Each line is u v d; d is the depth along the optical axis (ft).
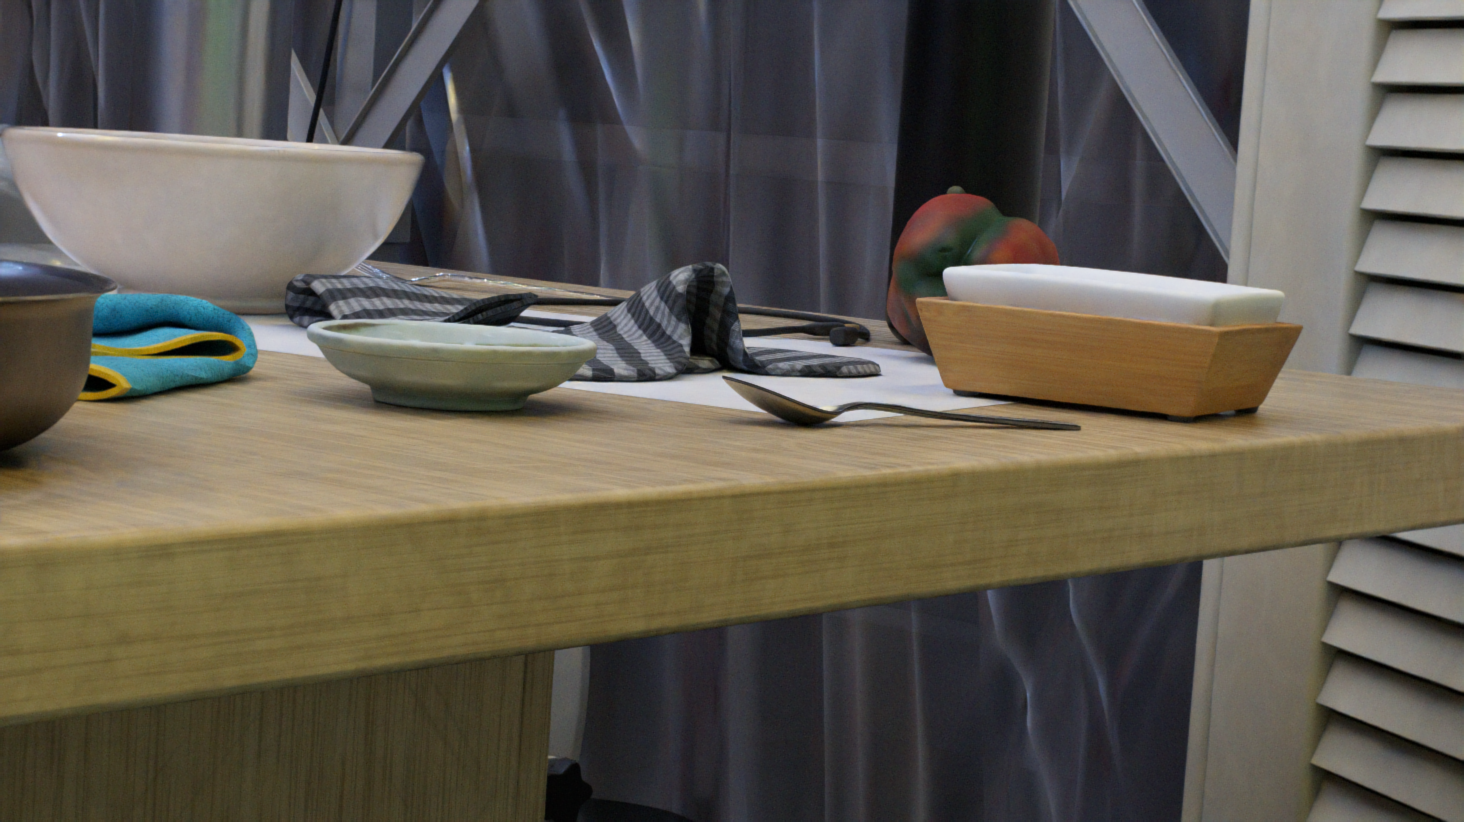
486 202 15.085
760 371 3.781
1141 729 12.621
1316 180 5.162
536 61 14.820
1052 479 3.045
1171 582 12.499
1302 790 5.159
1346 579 5.065
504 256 15.014
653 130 9.997
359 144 8.548
